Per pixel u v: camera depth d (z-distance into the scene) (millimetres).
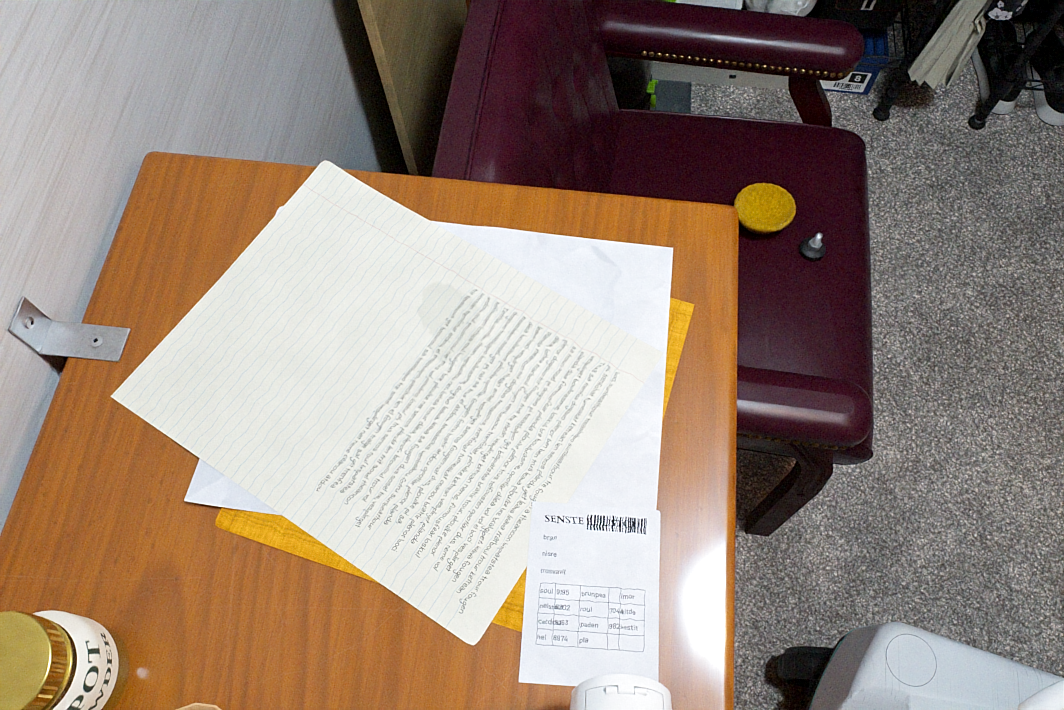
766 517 1417
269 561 483
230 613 471
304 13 951
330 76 1065
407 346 539
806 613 1474
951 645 1096
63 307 560
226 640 465
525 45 916
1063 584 1500
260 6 829
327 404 522
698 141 1351
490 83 884
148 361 535
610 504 498
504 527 491
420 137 1281
